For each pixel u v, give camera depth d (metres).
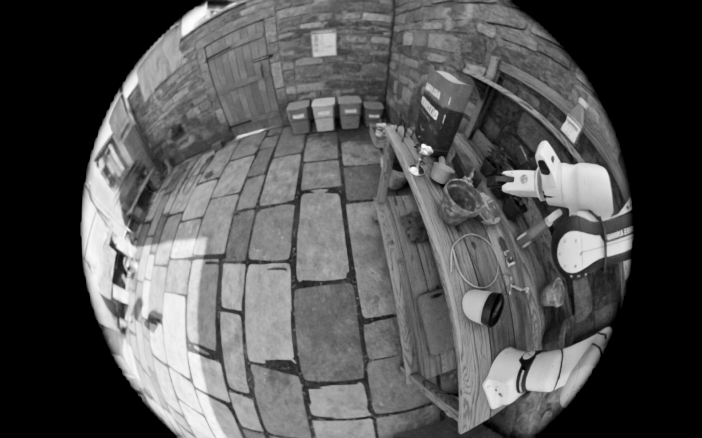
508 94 0.312
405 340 0.822
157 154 1.696
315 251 1.346
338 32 1.175
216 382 0.674
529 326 0.303
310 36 1.170
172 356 0.637
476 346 0.308
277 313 1.086
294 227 1.451
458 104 0.426
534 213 0.461
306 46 1.309
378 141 1.953
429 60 0.887
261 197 1.622
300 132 2.217
